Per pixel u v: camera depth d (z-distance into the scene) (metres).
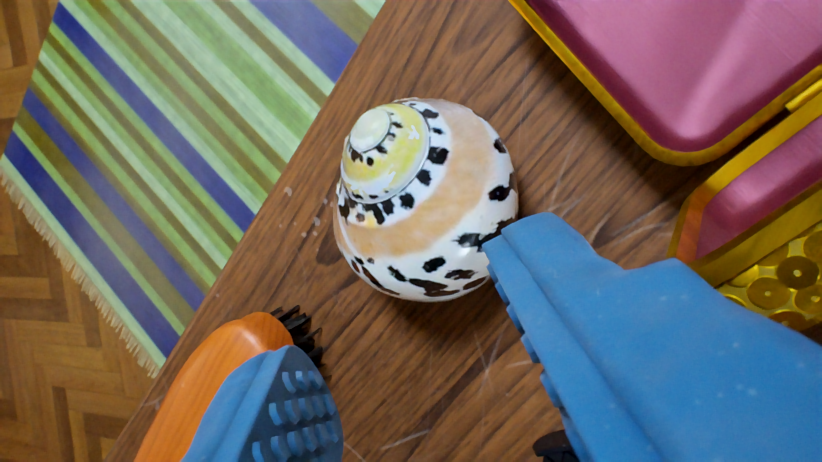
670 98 0.233
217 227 1.618
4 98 1.991
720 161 0.231
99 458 2.003
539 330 0.055
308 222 0.327
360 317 0.319
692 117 0.231
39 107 1.906
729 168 0.200
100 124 1.783
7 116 1.997
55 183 1.919
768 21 0.216
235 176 1.565
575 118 0.254
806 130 0.190
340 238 0.261
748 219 0.195
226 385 0.085
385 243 0.237
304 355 0.095
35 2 1.853
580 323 0.051
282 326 0.310
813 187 0.105
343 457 0.336
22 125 1.958
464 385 0.295
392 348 0.312
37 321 2.070
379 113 0.226
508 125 0.268
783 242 0.107
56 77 1.848
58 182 1.912
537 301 0.061
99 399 1.964
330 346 0.331
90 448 2.020
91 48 1.758
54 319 2.024
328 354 0.332
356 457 0.332
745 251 0.110
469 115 0.244
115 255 1.829
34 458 2.179
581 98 0.252
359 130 0.227
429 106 0.239
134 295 1.812
